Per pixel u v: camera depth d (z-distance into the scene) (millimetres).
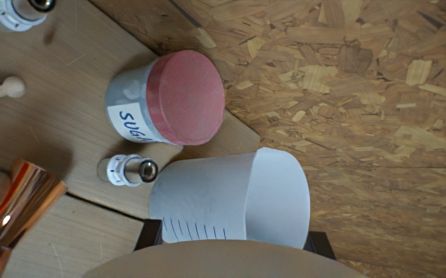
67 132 359
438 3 284
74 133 364
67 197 358
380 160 590
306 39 362
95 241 378
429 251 1143
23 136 329
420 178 616
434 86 380
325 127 529
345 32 339
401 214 842
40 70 342
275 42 378
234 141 551
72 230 360
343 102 454
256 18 351
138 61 425
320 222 1144
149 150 433
